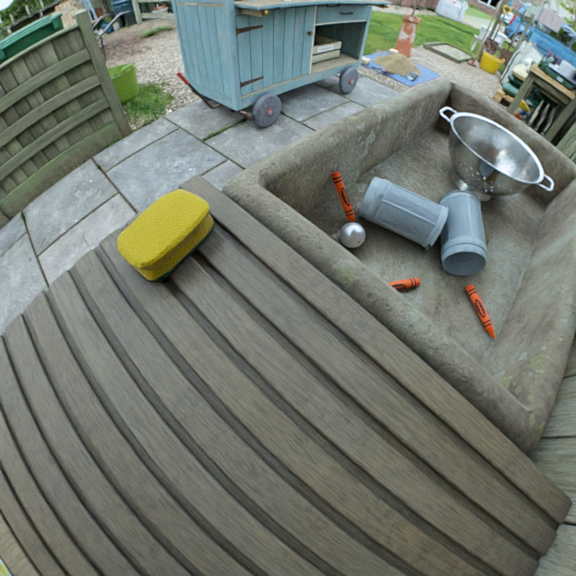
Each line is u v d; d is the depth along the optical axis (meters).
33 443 0.169
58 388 0.199
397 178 0.544
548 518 0.165
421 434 0.202
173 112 1.832
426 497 0.179
